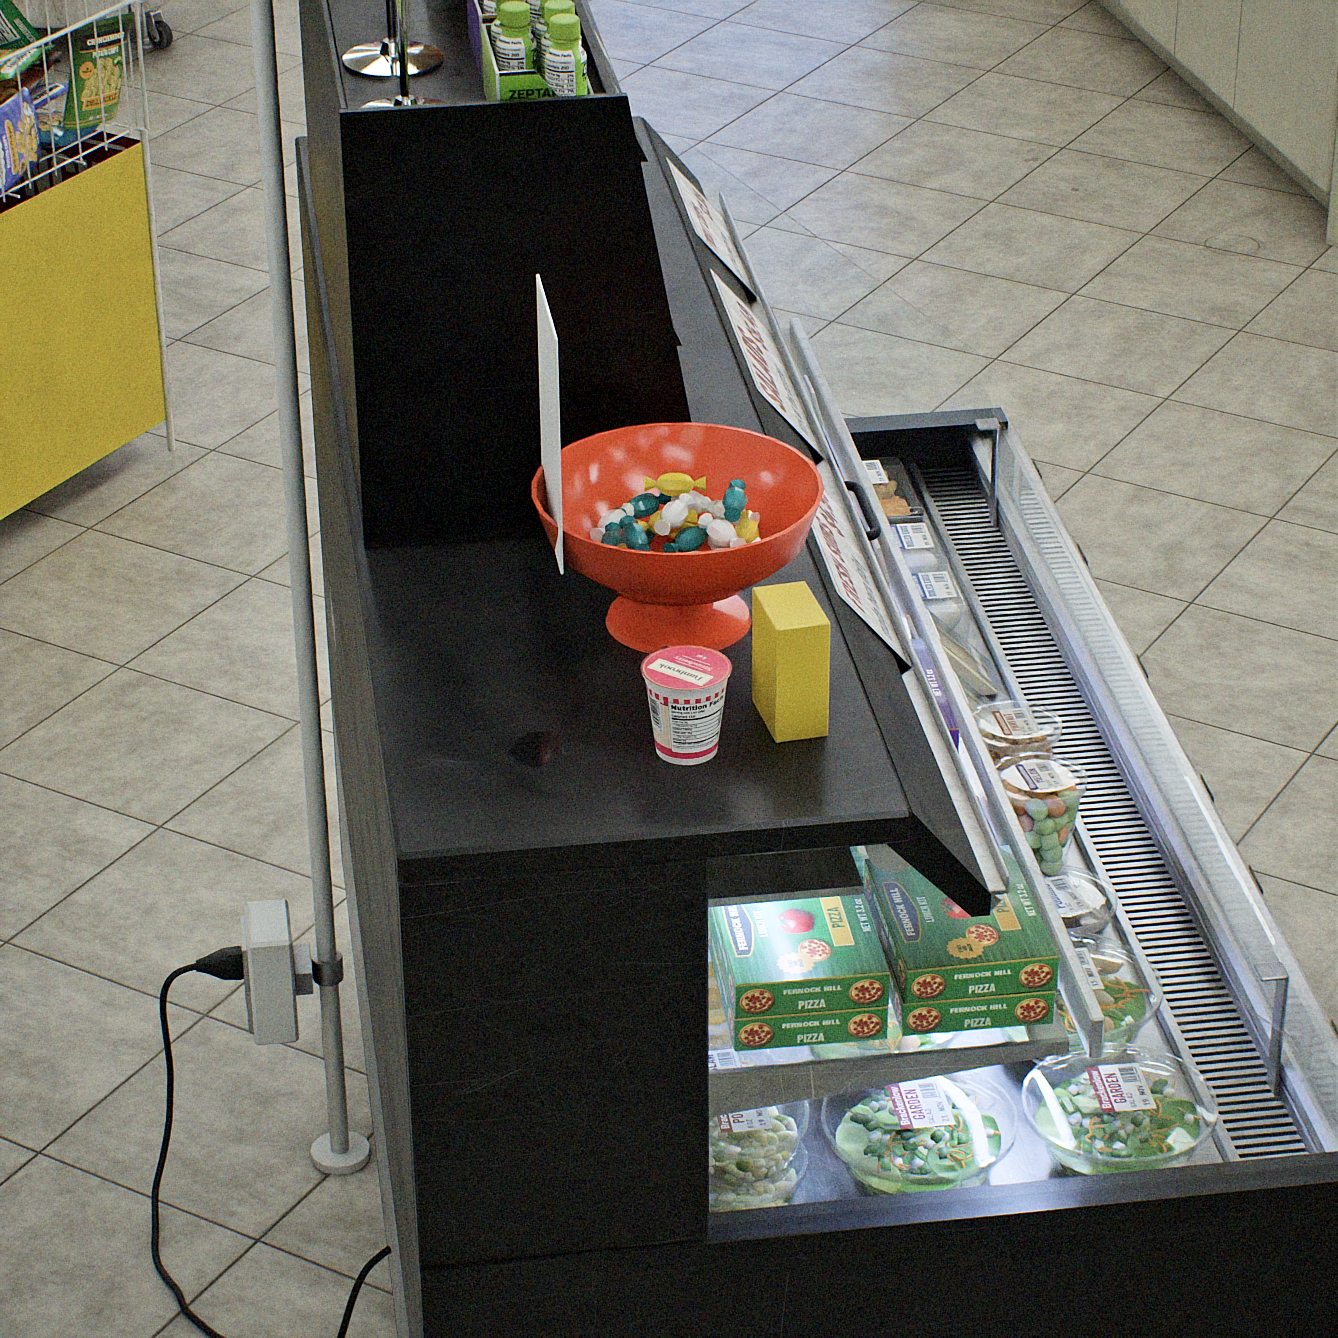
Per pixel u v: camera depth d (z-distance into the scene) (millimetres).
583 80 2910
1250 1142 3054
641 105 7021
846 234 6429
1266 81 6514
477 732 2784
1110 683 3675
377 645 2909
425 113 2866
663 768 2734
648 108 7006
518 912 2674
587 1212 2829
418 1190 2793
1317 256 6322
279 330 3506
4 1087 4165
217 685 4998
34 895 4526
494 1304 2858
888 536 3603
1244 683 4979
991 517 4080
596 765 2739
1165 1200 2906
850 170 6705
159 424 5750
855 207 6543
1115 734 3600
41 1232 3927
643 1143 2802
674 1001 2737
